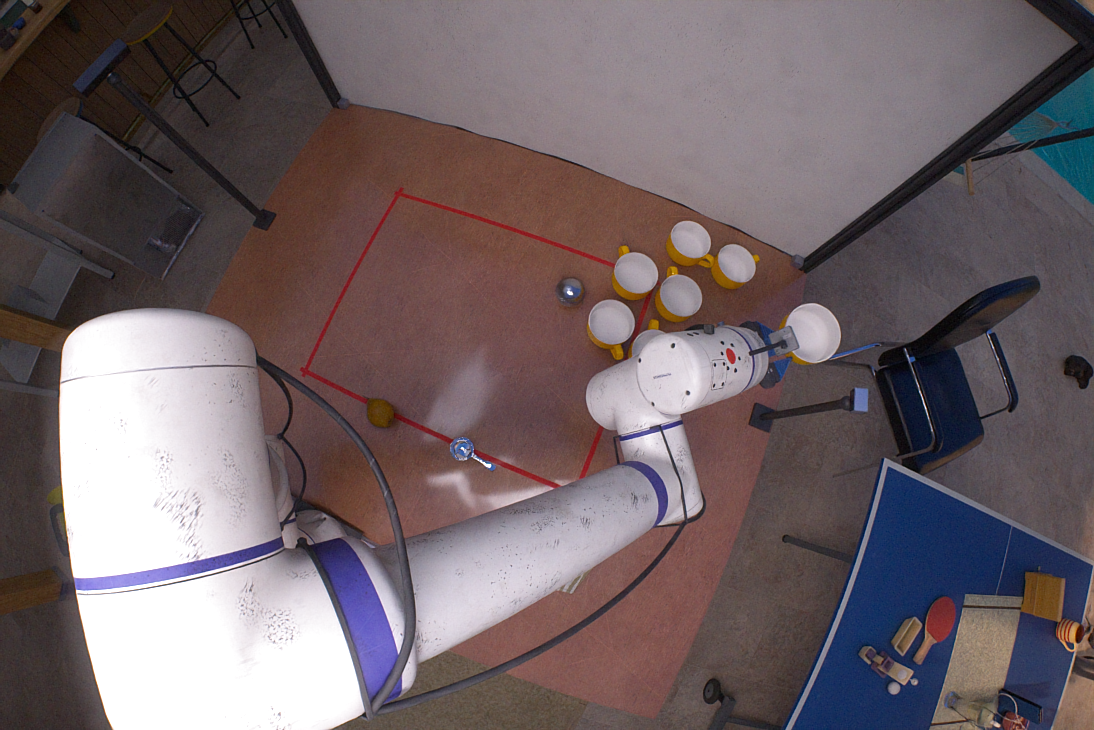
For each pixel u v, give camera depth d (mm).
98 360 159
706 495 928
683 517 539
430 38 816
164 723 125
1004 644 873
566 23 675
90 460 147
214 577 167
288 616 192
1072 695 1278
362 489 923
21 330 1309
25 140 1391
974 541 959
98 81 461
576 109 901
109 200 1391
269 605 190
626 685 835
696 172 940
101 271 1818
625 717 1522
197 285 1908
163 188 1645
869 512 992
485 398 969
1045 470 1733
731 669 1564
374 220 1061
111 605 133
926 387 1156
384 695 204
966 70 397
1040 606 822
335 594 217
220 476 190
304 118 2129
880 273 1967
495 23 725
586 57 742
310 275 1028
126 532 146
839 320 1904
